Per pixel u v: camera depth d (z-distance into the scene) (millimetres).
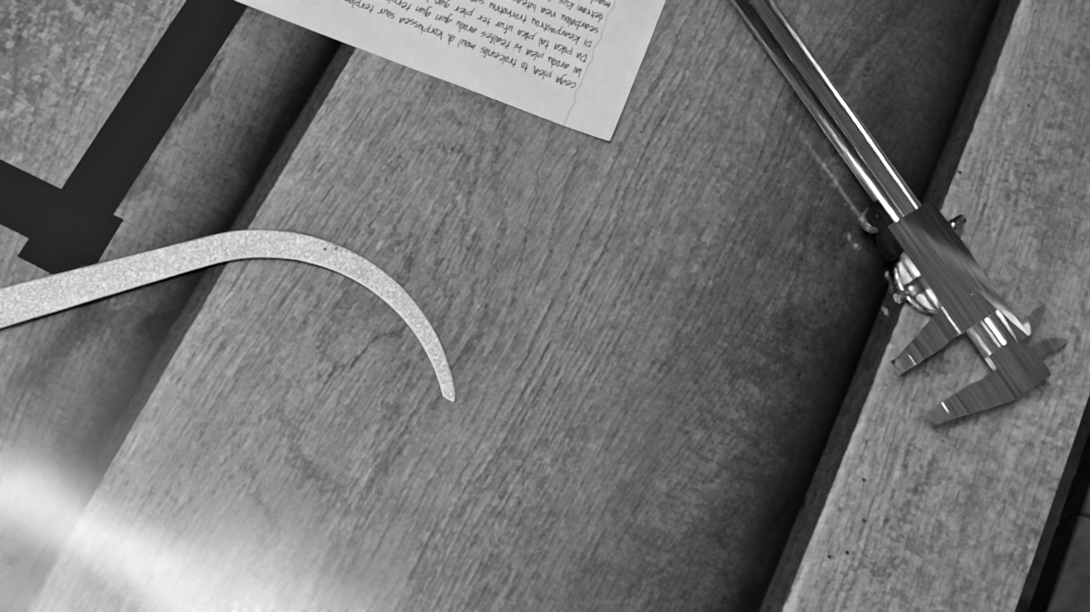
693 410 637
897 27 710
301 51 669
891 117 694
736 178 674
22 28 657
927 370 656
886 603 620
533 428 627
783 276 662
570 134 672
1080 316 673
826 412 644
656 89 684
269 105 659
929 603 622
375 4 680
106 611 582
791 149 682
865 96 696
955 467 643
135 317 622
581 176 666
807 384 647
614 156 671
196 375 617
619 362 640
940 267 657
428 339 631
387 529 606
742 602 613
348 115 662
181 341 621
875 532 629
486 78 675
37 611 579
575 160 668
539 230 655
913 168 687
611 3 695
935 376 655
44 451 599
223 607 588
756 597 615
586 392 634
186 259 628
